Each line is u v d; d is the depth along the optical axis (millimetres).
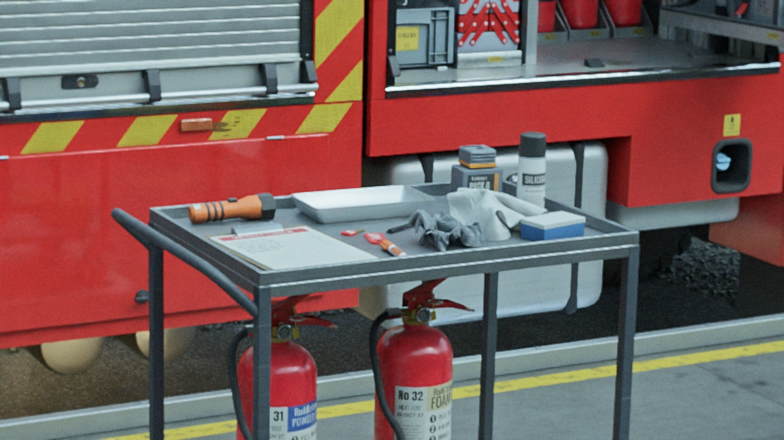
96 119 5071
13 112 4960
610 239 3696
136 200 5153
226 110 5237
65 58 5014
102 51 5058
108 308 5183
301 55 5315
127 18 5069
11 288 5044
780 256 6270
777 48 6035
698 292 8473
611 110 5822
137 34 5091
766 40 5649
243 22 5224
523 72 5762
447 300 3891
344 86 5387
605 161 5906
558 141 5860
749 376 5724
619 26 6563
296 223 3831
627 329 3759
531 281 5865
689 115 5961
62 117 5022
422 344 3800
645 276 8663
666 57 6126
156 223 3794
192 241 3632
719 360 5871
